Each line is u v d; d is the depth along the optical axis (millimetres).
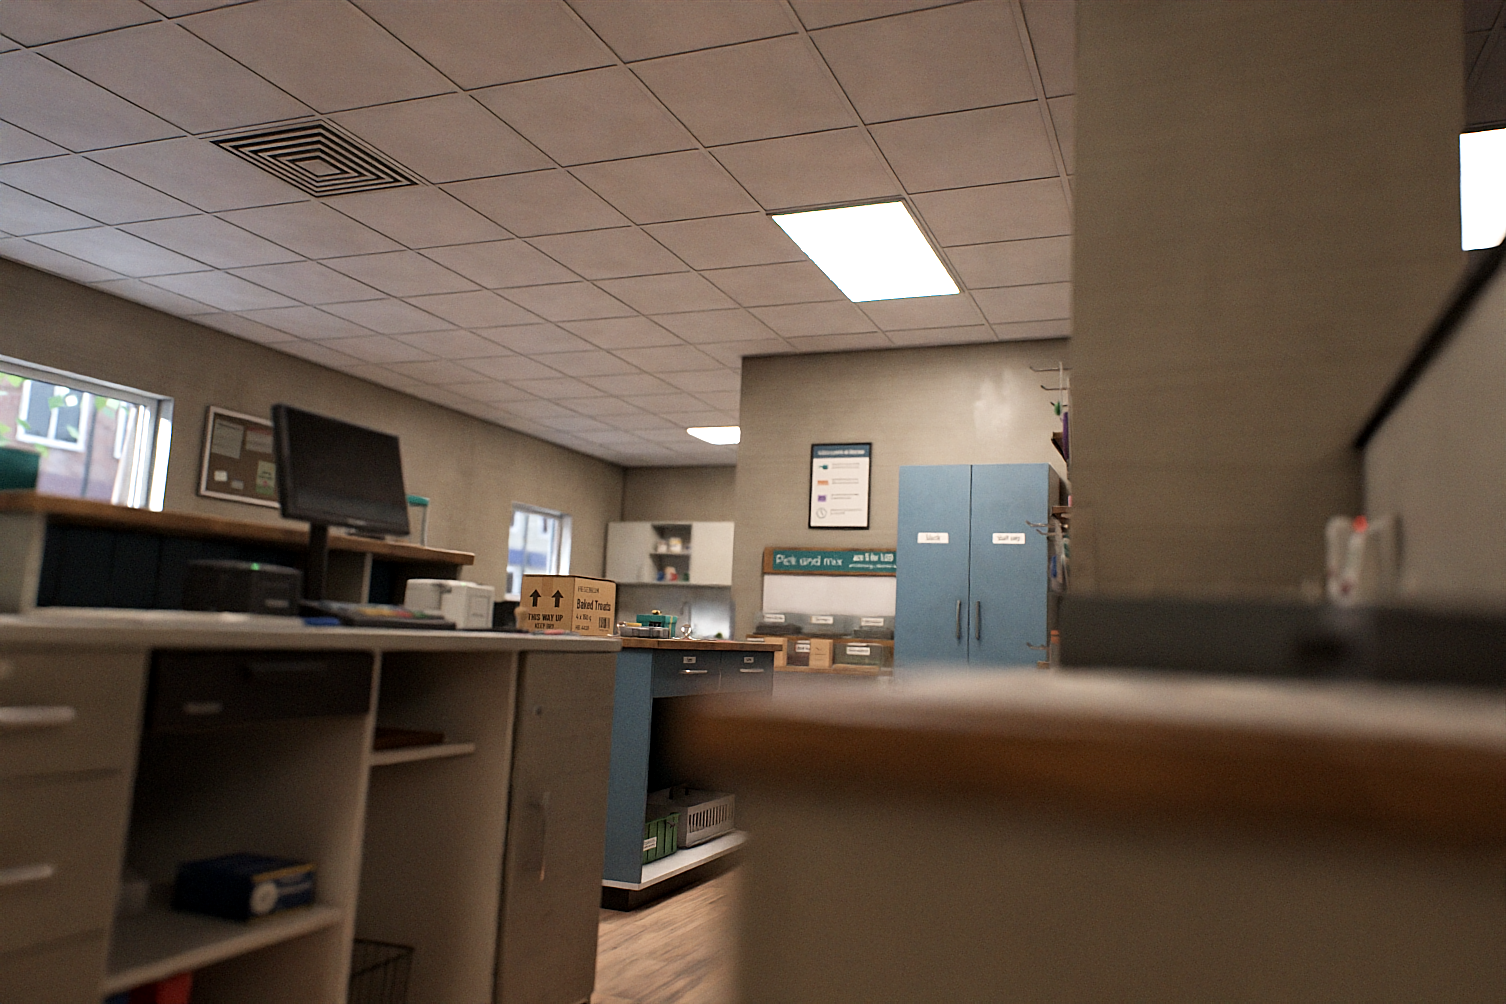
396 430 8415
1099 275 1814
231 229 5141
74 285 6068
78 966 1358
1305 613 958
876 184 4287
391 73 3617
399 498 2353
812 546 6604
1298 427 1672
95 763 1375
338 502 2177
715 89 3609
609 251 5170
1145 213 1801
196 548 2311
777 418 6807
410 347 7116
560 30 3307
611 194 4503
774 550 6645
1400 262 1653
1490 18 3079
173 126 4088
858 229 4718
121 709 1407
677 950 3231
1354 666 636
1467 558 1001
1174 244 1777
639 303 5955
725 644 4208
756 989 406
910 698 396
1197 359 1739
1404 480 1303
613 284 5654
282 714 1654
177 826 1959
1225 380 1719
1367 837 340
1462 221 1631
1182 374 1744
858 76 3487
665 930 3442
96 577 2108
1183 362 1746
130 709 1418
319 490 2137
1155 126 1814
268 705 1629
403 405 8491
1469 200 4208
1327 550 1635
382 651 2354
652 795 4527
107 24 3428
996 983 373
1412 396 1252
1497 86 3426
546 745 2299
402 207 4758
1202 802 347
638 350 6938
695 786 4808
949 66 3406
